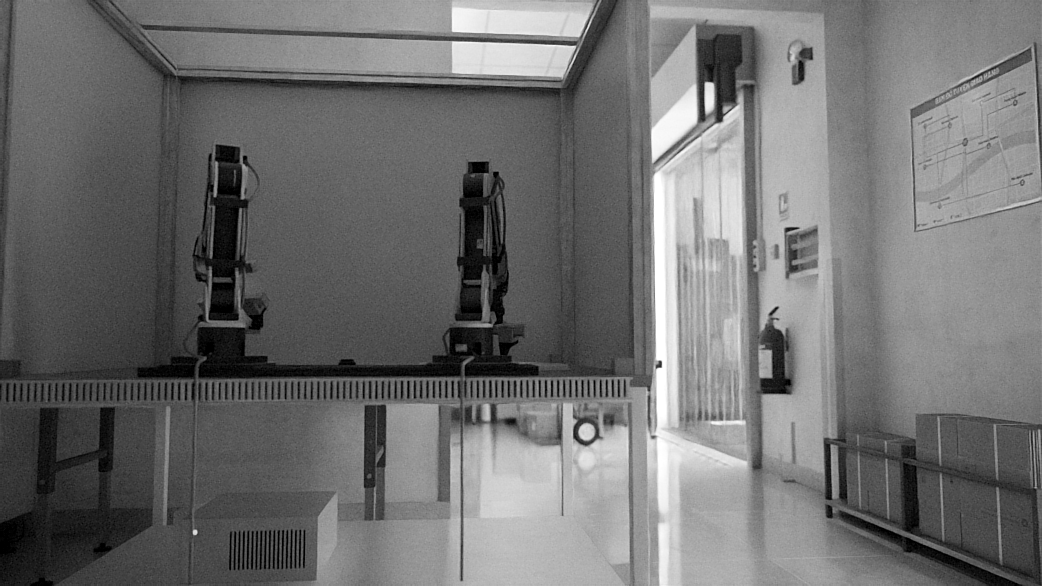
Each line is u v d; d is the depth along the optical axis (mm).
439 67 3570
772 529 3316
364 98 2616
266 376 1552
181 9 3474
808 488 4269
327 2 3541
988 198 2902
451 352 1650
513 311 2613
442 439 3439
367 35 2296
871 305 3691
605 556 2894
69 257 1892
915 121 3357
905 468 2959
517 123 2662
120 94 2183
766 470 4883
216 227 1631
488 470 4908
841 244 3699
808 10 3769
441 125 2635
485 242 1710
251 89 2580
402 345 2569
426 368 1585
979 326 2951
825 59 3759
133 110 2274
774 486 4332
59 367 1846
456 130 2639
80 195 1947
